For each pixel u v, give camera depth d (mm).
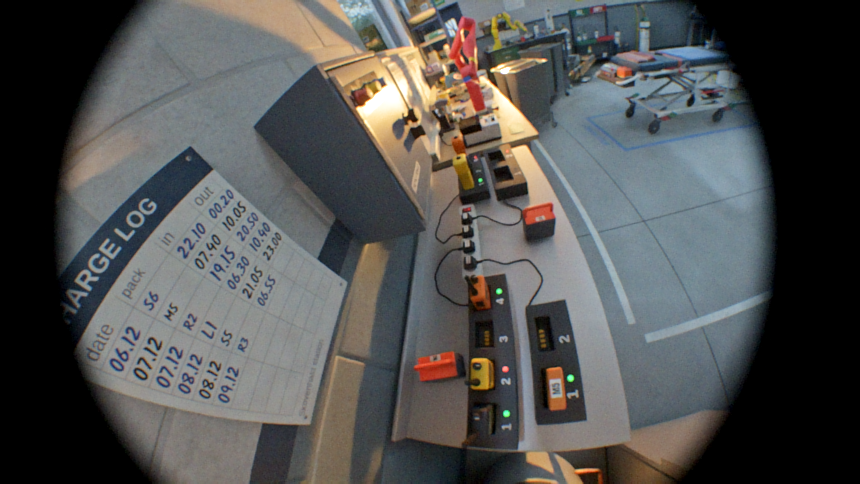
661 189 1072
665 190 1047
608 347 314
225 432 132
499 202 732
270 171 287
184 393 109
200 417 118
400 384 430
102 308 68
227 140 219
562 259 494
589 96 2287
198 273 160
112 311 75
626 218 1145
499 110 1232
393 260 594
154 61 111
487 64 3672
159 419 82
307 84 212
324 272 339
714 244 652
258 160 267
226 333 172
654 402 504
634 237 1042
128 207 100
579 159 1699
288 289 267
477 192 750
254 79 259
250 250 226
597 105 2074
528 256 552
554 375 258
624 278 953
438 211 856
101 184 80
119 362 68
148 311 105
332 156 300
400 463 368
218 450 115
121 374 66
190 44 148
